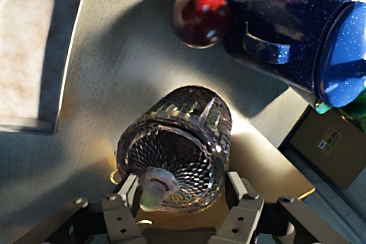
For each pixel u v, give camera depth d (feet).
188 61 1.085
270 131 1.758
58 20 0.720
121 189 0.414
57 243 0.260
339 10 0.553
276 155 1.324
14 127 0.797
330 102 0.715
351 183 5.441
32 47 0.727
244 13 0.853
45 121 0.905
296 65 0.732
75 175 1.184
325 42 0.583
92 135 1.090
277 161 1.277
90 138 1.095
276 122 1.724
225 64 1.189
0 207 1.060
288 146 7.329
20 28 0.664
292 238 0.324
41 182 1.105
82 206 0.336
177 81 1.126
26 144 0.946
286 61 0.633
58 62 0.810
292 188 1.099
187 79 1.144
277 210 0.341
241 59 1.051
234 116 1.460
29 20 0.666
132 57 0.955
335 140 5.889
